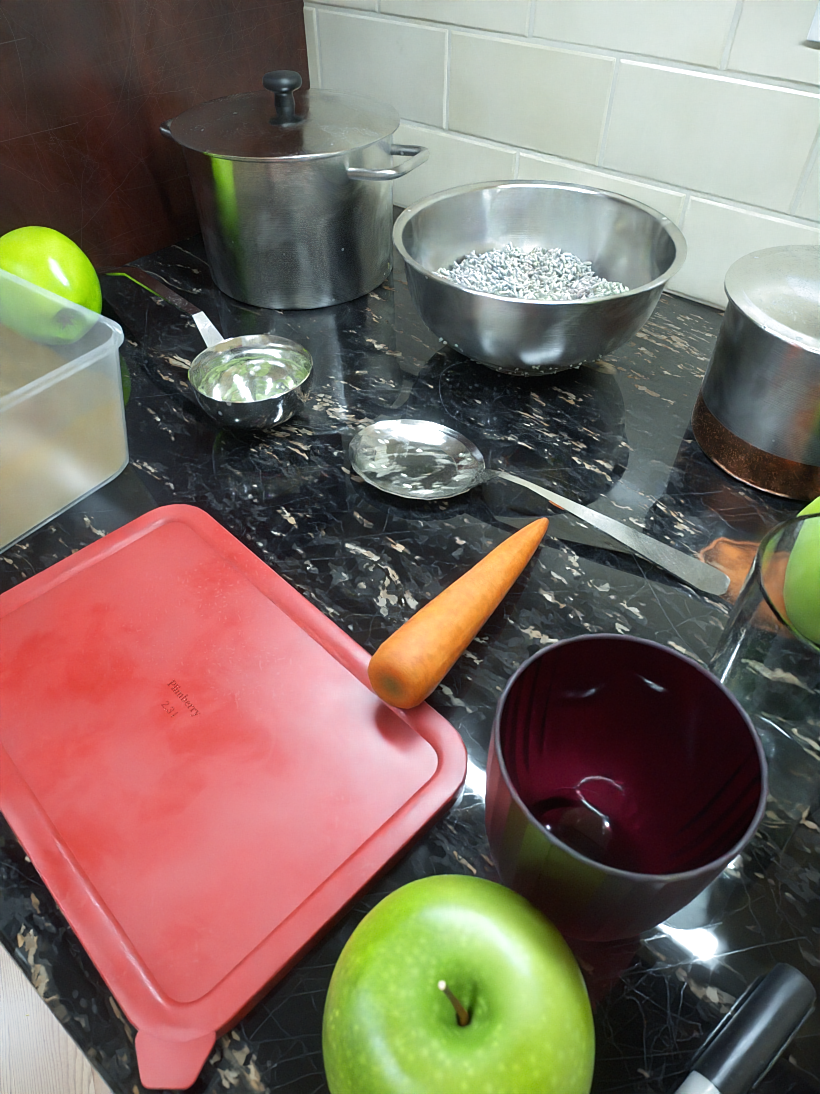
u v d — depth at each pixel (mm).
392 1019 183
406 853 283
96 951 249
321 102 550
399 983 189
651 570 387
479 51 589
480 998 191
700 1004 246
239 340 481
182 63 607
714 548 398
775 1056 231
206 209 549
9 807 286
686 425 476
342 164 513
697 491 431
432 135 663
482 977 190
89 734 312
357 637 356
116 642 346
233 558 380
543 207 554
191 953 252
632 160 562
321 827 283
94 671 334
